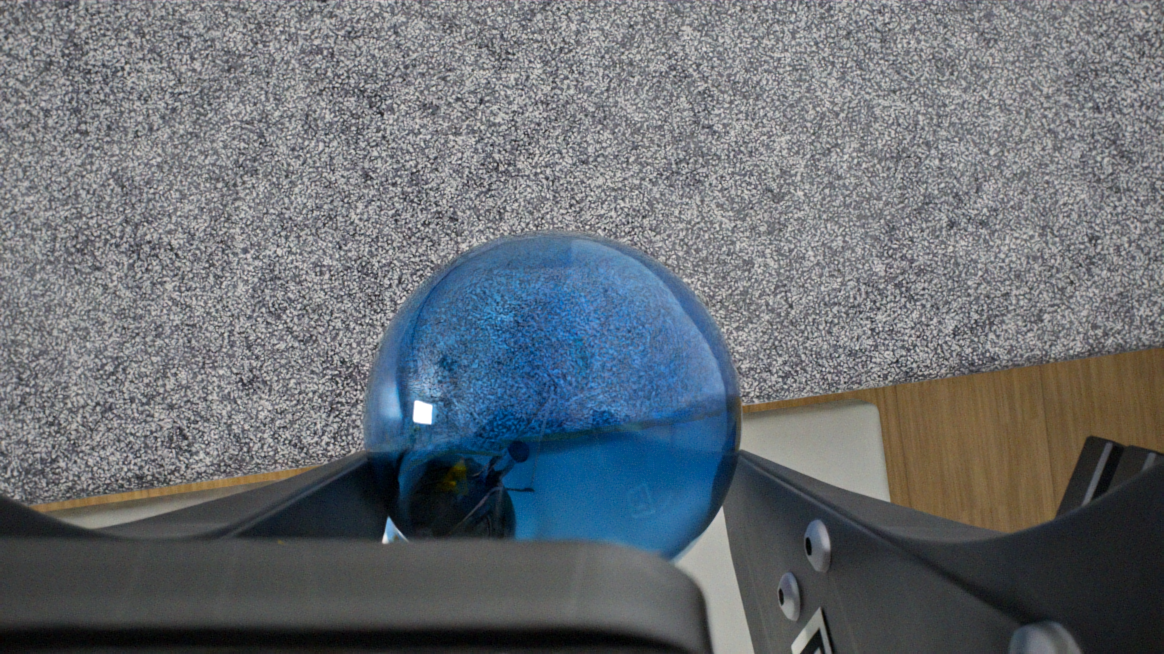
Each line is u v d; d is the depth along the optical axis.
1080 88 0.288
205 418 0.280
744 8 0.283
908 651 0.078
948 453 1.106
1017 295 0.289
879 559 0.084
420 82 0.280
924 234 0.287
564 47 0.281
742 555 0.137
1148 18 0.288
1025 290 0.289
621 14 0.282
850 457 0.349
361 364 0.281
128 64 0.276
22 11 0.275
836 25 0.285
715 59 0.283
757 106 0.284
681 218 0.284
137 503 0.347
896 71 0.286
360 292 0.281
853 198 0.286
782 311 0.286
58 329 0.277
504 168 0.282
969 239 0.288
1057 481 1.112
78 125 0.276
